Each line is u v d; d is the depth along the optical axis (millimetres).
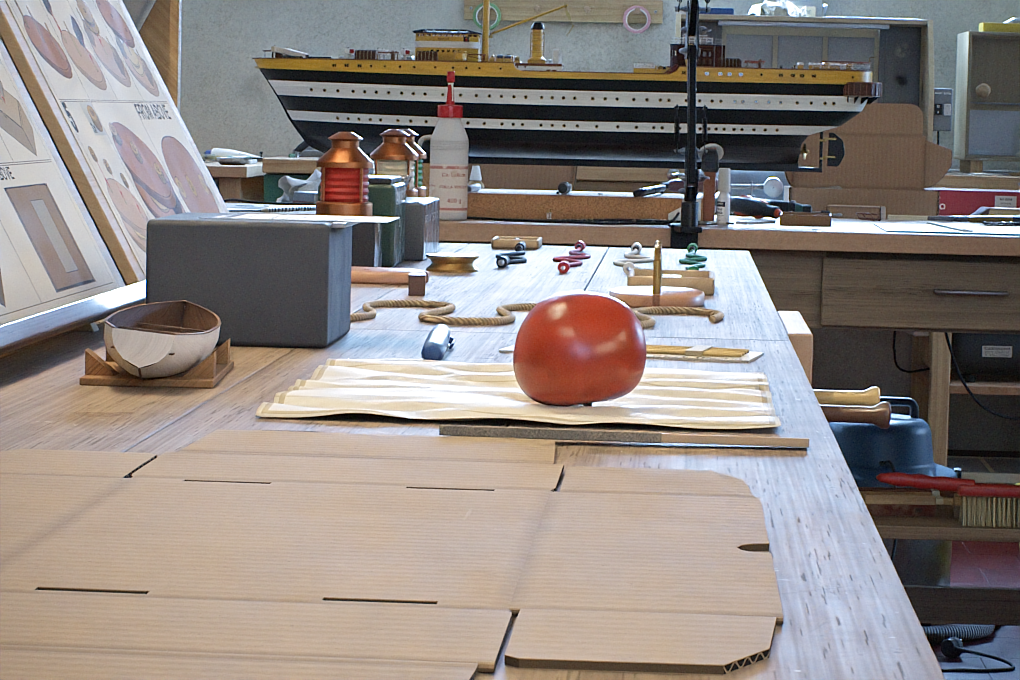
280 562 872
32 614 772
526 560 889
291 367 1553
